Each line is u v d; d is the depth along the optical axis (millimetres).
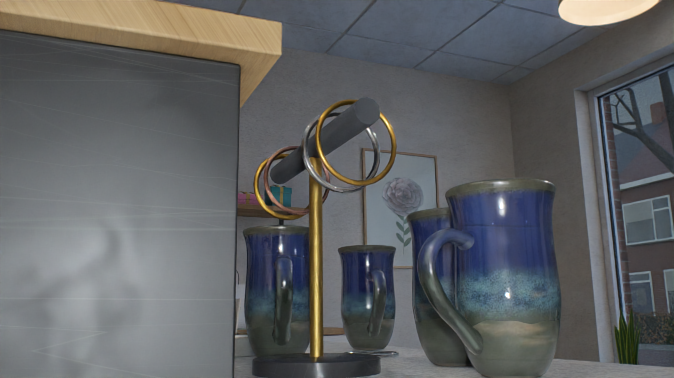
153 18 330
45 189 310
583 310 3456
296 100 3567
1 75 312
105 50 336
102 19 318
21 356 291
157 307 320
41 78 319
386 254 862
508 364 432
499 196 447
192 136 346
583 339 3440
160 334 318
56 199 311
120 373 307
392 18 3272
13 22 311
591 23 2209
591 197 3531
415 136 3848
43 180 310
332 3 3109
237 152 355
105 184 322
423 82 3956
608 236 3457
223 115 356
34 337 294
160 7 332
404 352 790
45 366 294
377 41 3546
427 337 561
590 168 3574
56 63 324
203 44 341
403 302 3583
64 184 314
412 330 3570
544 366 438
